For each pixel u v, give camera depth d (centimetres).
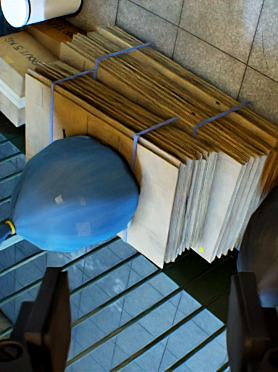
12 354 16.7
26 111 210.4
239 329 18.1
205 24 195.6
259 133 184.2
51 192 165.2
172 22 205.7
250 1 179.3
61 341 19.4
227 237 193.7
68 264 201.0
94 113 183.8
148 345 180.2
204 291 200.8
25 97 207.6
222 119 186.4
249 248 168.4
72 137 182.0
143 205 181.7
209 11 192.3
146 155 172.1
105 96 191.6
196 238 191.8
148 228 184.1
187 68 208.9
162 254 183.8
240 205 184.8
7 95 232.3
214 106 193.5
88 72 201.1
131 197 173.4
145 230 185.6
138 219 186.1
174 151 169.3
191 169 169.2
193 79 203.7
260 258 163.3
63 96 191.1
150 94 192.5
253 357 17.1
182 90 197.2
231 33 189.4
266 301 163.7
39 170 168.0
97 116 183.2
